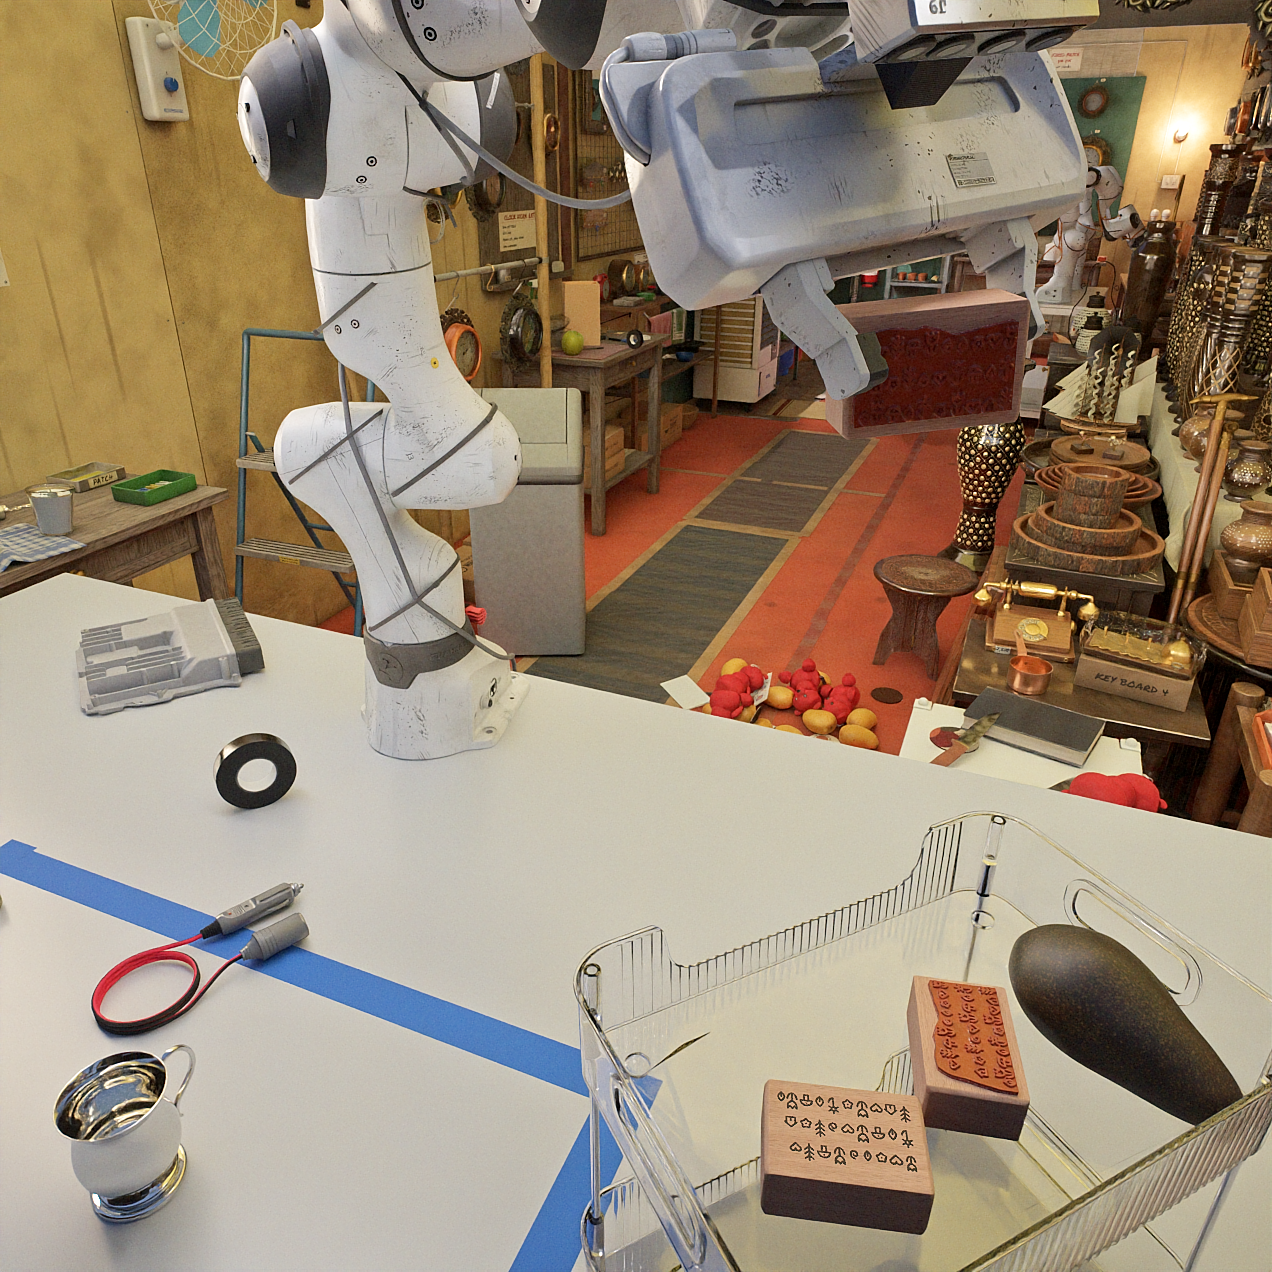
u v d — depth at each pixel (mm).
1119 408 3185
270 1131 666
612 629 3348
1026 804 1009
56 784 1037
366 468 948
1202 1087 434
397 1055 723
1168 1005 453
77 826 972
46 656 1306
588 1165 644
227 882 897
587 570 3836
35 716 1164
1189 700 2086
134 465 2558
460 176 792
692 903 873
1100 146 7480
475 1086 699
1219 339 2728
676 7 425
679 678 3008
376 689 1079
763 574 3800
